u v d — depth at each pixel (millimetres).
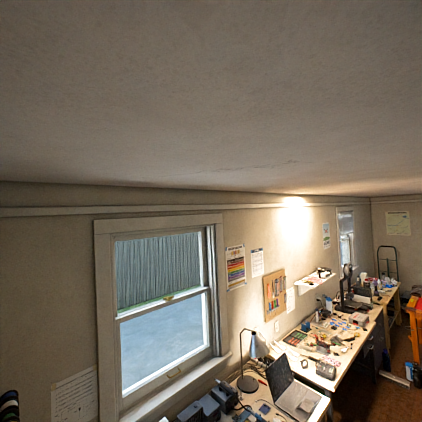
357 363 2928
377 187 2525
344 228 4139
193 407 1452
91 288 1265
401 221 5154
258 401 1675
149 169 938
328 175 1367
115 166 850
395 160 993
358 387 2750
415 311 3093
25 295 1070
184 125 486
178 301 1725
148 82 321
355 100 407
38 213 1105
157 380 1570
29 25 219
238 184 1621
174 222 1644
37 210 1103
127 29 228
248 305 2192
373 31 248
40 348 1098
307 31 243
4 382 1008
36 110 387
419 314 3099
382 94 390
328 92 374
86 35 234
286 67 302
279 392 1705
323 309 3098
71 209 1203
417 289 4652
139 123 463
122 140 562
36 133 489
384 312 3407
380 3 215
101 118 430
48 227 1146
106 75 300
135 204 1471
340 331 2630
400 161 1023
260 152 746
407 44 272
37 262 1108
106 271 1308
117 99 363
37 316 1096
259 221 2389
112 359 1302
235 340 2040
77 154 665
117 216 1387
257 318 2277
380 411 2427
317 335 2568
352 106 431
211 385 1818
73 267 1211
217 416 1527
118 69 289
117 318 1419
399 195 5174
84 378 1217
